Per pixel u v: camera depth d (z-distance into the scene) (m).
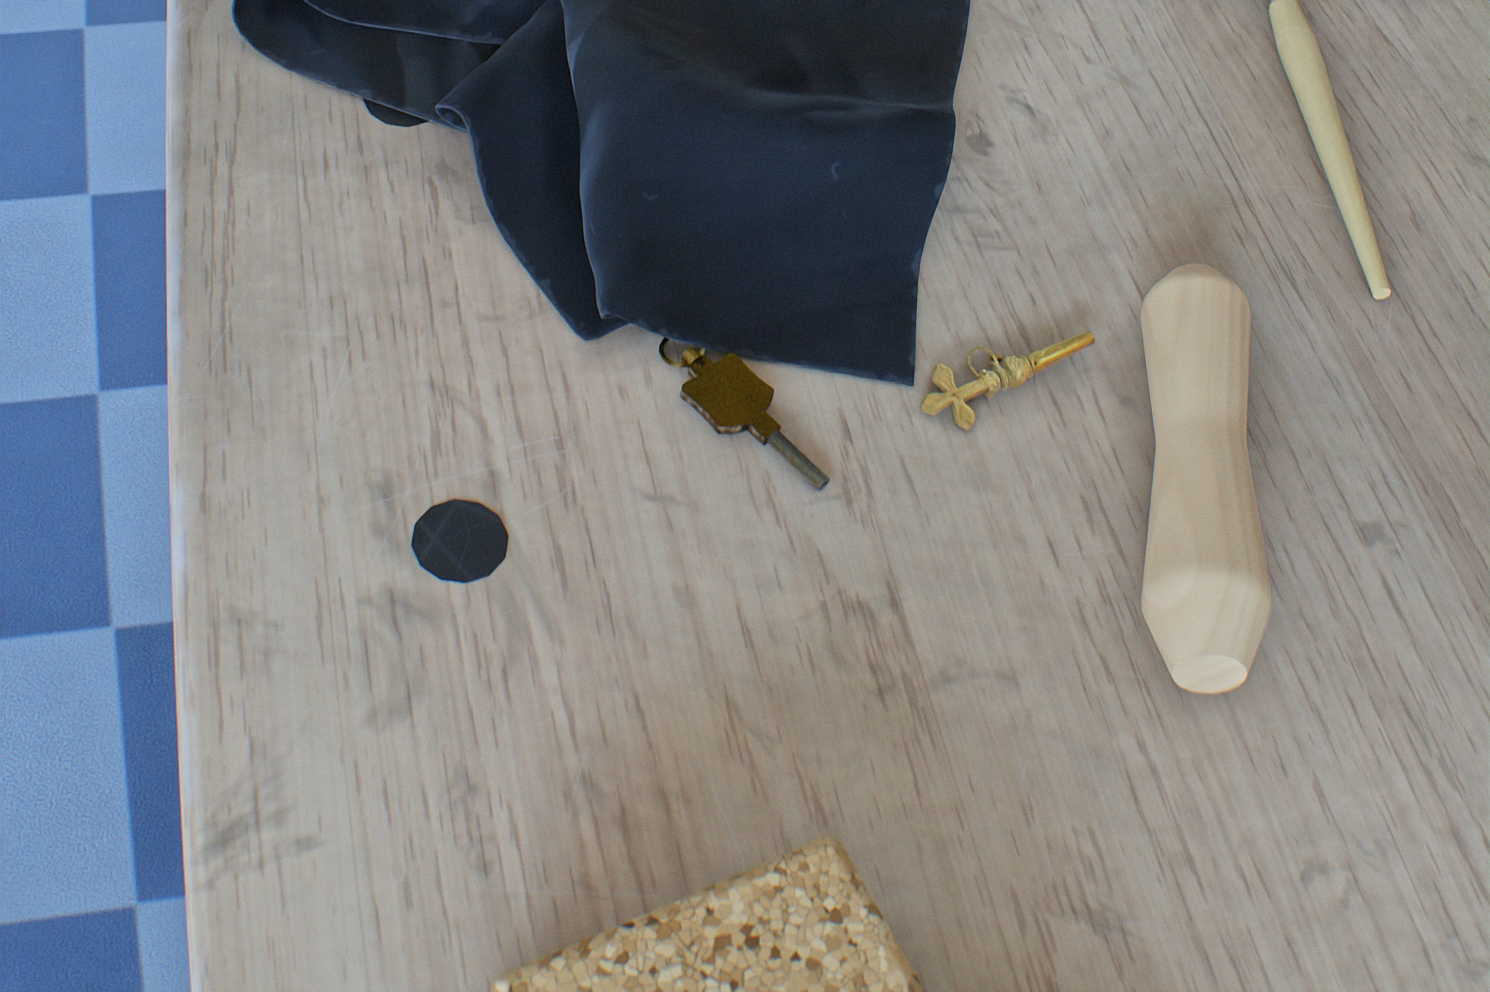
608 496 0.372
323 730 0.324
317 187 0.418
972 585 0.371
